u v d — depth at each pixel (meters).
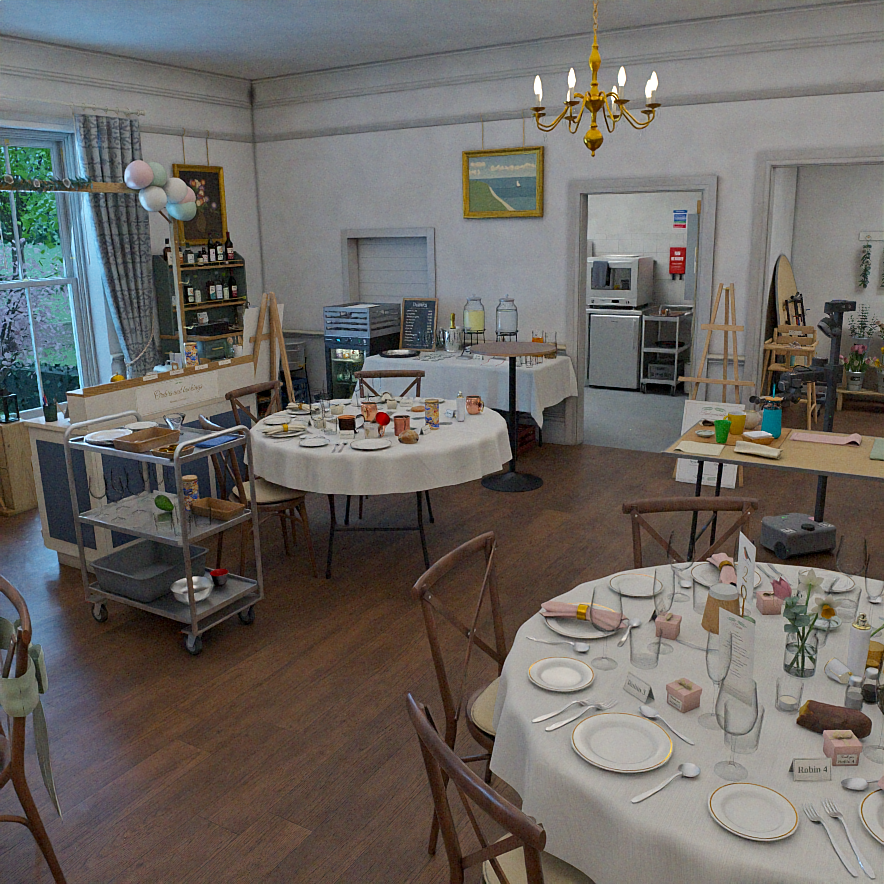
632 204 9.386
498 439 4.417
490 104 6.722
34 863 2.421
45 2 4.840
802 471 3.623
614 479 6.067
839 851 1.392
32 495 5.635
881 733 1.723
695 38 5.775
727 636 1.840
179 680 3.443
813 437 4.121
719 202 6.006
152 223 7.100
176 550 4.124
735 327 5.785
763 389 8.001
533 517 5.311
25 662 2.038
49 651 3.693
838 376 4.433
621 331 9.111
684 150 6.045
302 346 8.019
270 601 4.175
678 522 5.167
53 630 3.892
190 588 3.494
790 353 7.186
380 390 6.938
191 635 3.609
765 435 3.988
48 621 3.984
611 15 5.516
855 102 5.419
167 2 4.957
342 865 2.413
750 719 1.791
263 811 2.648
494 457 4.316
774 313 8.096
